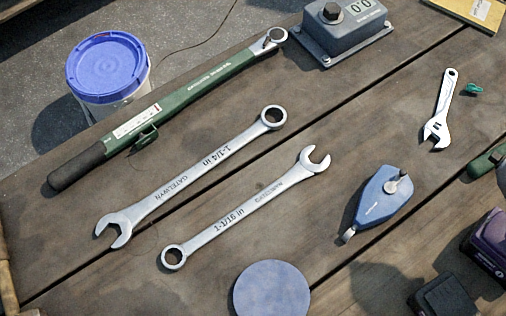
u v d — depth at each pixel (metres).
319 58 0.982
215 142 0.906
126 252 0.809
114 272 0.793
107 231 0.827
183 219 0.836
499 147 0.864
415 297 0.722
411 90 0.957
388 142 0.902
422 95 0.951
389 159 0.885
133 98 1.682
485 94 0.953
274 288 0.767
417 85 0.963
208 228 0.819
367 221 0.795
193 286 0.782
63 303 0.767
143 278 0.788
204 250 0.810
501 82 0.968
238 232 0.824
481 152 0.892
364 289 0.775
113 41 1.750
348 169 0.877
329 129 0.916
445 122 0.908
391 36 1.024
